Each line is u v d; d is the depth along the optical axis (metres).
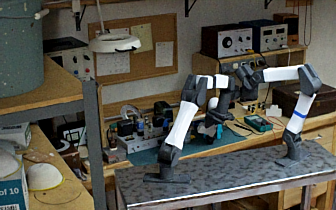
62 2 2.316
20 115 1.069
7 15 1.055
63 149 2.155
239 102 3.047
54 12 2.517
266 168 2.121
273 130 2.628
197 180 2.044
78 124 2.551
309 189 2.450
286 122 2.730
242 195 1.992
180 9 2.866
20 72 1.121
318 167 2.104
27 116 1.078
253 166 2.145
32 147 1.680
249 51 2.791
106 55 2.717
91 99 1.138
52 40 2.453
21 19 1.083
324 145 2.878
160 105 2.774
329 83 3.663
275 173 2.073
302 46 3.027
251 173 2.083
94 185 1.210
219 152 2.453
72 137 2.470
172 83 2.992
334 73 3.658
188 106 2.043
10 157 1.224
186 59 2.988
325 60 3.569
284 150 2.287
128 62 2.792
